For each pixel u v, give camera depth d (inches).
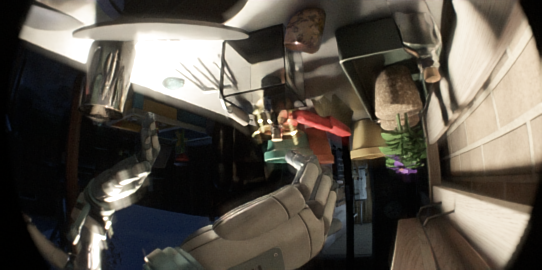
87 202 11.15
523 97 6.07
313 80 16.60
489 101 10.48
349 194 101.40
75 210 11.52
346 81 16.84
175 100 115.62
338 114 20.42
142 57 12.03
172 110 76.44
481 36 5.81
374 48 9.65
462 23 7.35
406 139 12.51
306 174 6.85
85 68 8.40
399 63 13.75
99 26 3.82
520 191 6.40
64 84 81.07
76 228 9.50
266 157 24.13
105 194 11.10
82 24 7.34
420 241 15.56
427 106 27.07
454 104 11.95
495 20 4.33
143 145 10.47
